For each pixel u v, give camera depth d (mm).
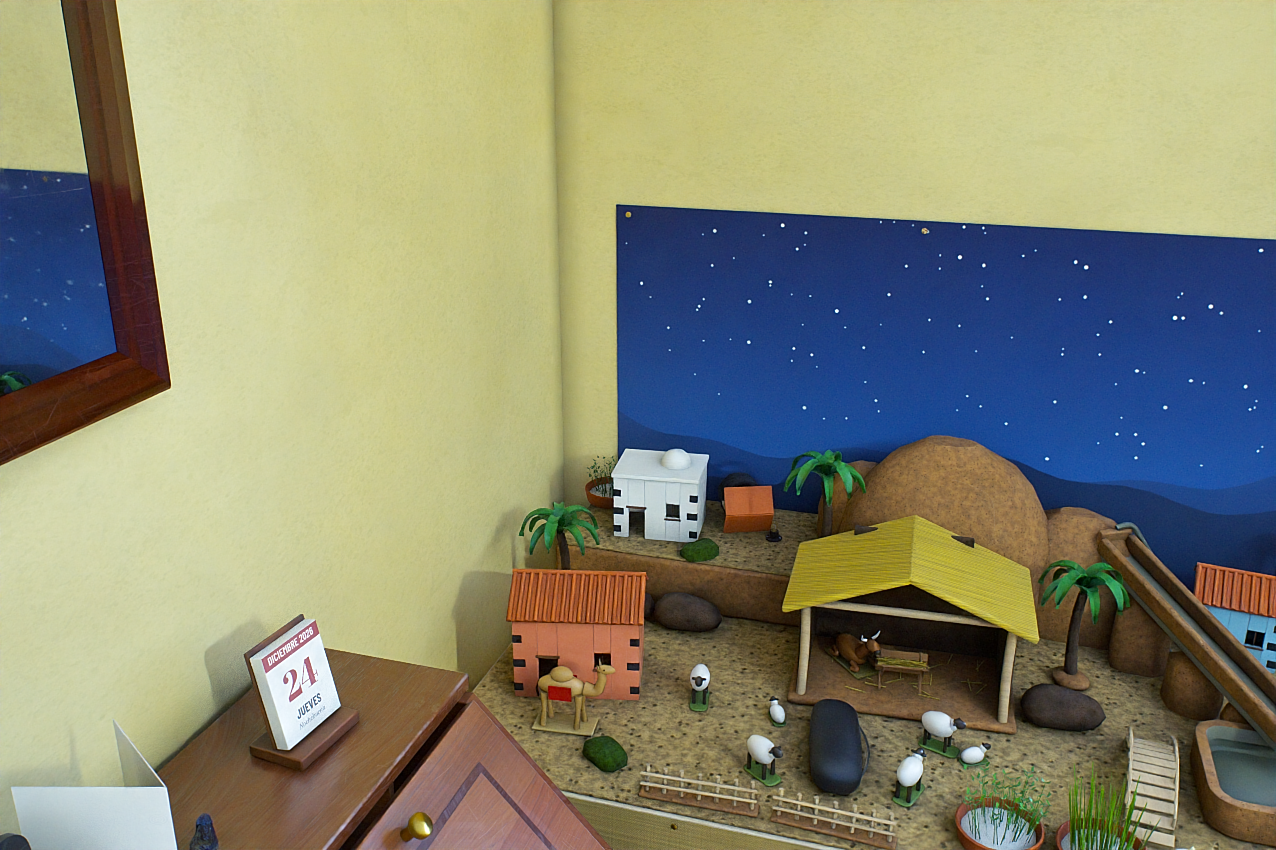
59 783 928
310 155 1175
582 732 1433
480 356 1623
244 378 1107
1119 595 1452
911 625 1597
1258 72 1494
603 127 1782
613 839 1330
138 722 1012
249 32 1061
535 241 1774
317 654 1065
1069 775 1361
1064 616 1632
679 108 1736
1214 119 1527
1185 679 1460
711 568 1689
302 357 1198
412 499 1468
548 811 1129
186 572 1054
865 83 1645
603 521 1826
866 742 1394
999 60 1582
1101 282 1633
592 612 1470
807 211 1729
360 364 1311
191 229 1012
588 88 1769
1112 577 1594
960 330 1715
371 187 1295
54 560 899
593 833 1175
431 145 1421
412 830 967
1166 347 1636
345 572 1327
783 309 1787
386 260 1344
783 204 1737
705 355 1851
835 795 1326
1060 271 1645
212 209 1037
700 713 1479
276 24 1099
